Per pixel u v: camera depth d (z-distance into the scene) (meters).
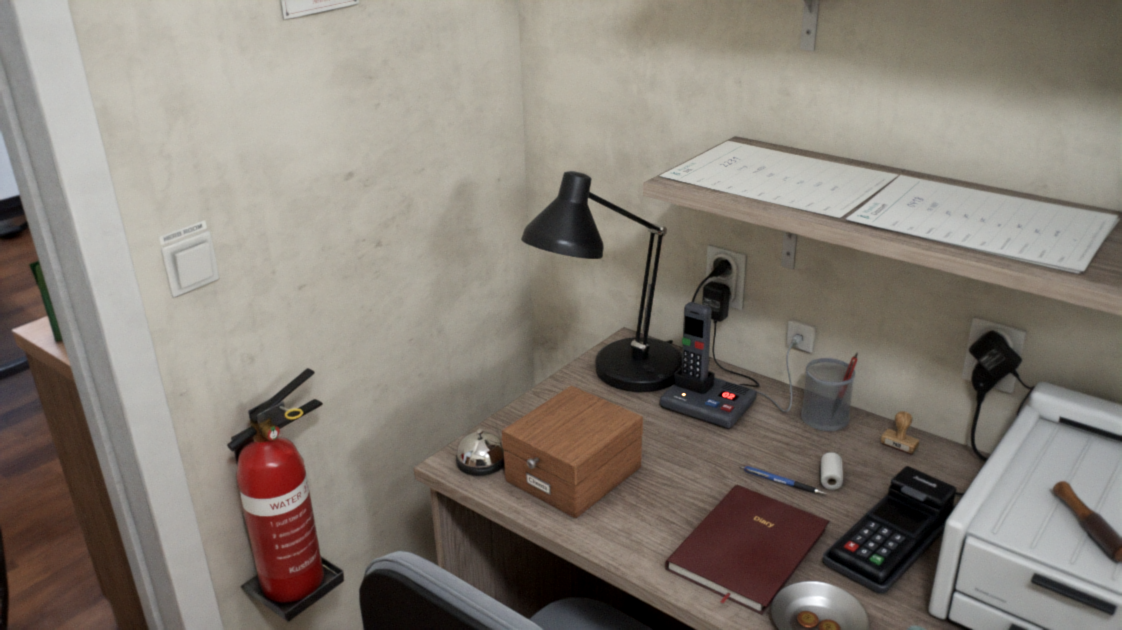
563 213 1.544
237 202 1.511
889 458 1.607
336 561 1.912
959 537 1.219
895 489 1.488
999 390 1.559
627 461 1.562
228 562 1.696
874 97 1.508
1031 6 1.323
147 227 1.404
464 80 1.826
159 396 1.481
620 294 2.001
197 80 1.402
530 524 1.485
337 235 1.687
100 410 1.501
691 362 1.741
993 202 1.383
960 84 1.420
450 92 1.806
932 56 1.430
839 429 1.681
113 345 1.398
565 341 2.159
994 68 1.382
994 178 1.440
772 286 1.758
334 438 1.816
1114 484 1.298
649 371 1.809
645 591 1.361
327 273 1.693
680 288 1.895
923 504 1.434
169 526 1.561
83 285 1.366
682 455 1.629
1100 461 1.342
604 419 1.553
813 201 1.409
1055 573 1.158
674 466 1.603
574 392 1.626
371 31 1.624
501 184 1.991
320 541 1.862
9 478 2.872
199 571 1.634
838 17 1.497
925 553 1.405
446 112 1.812
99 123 1.308
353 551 1.944
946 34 1.406
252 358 1.616
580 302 2.083
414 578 1.180
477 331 2.061
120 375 1.420
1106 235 1.275
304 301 1.670
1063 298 1.166
